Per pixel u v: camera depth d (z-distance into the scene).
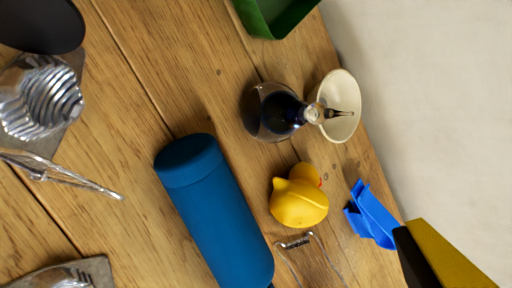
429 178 0.928
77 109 0.531
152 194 0.624
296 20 0.720
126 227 0.604
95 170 0.575
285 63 0.766
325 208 0.730
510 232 0.904
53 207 0.547
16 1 0.454
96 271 0.578
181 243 0.656
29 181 0.530
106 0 0.576
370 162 0.922
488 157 0.834
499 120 0.784
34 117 0.510
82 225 0.569
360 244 0.913
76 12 0.455
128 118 0.598
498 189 0.862
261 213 0.748
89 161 0.570
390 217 0.855
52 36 0.485
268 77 0.744
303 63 0.792
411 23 0.765
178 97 0.643
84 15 0.560
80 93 0.529
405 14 0.762
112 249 0.594
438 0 0.723
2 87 0.497
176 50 0.638
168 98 0.633
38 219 0.538
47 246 0.546
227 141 0.699
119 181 0.595
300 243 0.790
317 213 0.723
